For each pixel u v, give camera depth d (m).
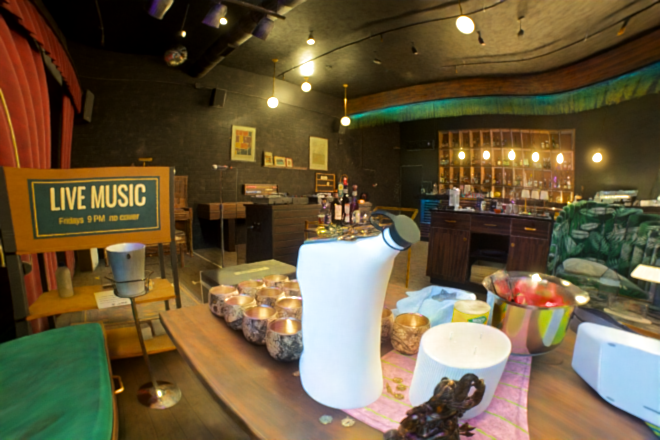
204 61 3.978
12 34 1.366
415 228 0.301
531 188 5.943
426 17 2.944
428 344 0.349
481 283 2.745
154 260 3.982
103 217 1.193
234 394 0.374
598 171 4.669
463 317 0.440
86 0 2.384
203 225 5.026
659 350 0.274
